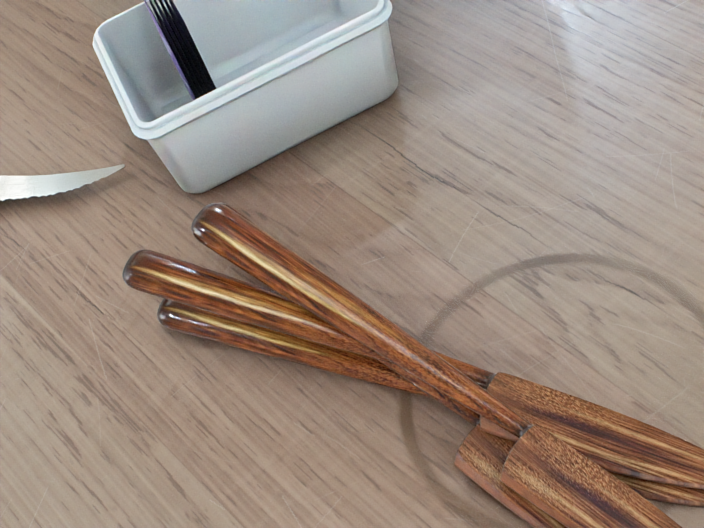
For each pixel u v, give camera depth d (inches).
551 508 13.10
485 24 18.58
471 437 13.96
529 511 13.42
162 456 15.42
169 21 16.94
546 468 13.28
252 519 14.57
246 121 17.12
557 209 16.16
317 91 17.28
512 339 15.15
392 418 14.91
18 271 17.97
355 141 17.81
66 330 17.06
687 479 13.24
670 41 17.43
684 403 14.05
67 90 20.14
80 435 15.93
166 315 16.32
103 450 15.70
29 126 19.84
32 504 15.48
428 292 15.89
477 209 16.50
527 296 15.47
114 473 15.45
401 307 15.86
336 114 17.80
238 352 16.09
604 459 13.45
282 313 14.82
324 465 14.76
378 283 16.18
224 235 14.99
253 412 15.47
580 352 14.80
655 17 17.78
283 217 17.29
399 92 18.18
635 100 16.94
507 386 14.03
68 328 17.07
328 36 16.60
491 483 13.65
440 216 16.59
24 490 15.64
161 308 16.40
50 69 20.58
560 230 15.95
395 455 14.60
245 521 14.58
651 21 17.75
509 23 18.46
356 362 15.17
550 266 15.65
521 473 13.28
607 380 14.48
